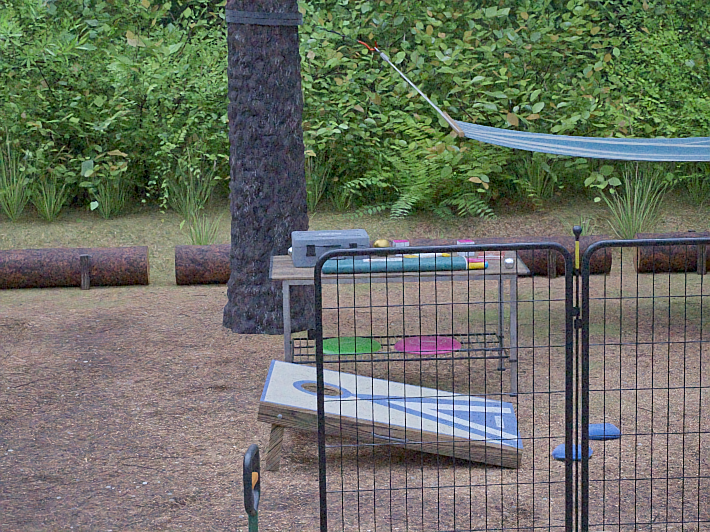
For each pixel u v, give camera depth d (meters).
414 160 10.251
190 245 9.343
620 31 12.908
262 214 8.032
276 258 7.196
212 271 9.273
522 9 10.529
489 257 7.072
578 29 10.197
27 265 9.266
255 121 7.965
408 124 9.986
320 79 10.469
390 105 10.962
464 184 10.056
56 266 9.272
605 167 9.954
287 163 8.022
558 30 12.507
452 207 10.074
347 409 6.029
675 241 4.474
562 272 9.396
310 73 11.056
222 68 10.501
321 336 4.451
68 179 10.143
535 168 10.105
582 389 4.533
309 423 5.947
